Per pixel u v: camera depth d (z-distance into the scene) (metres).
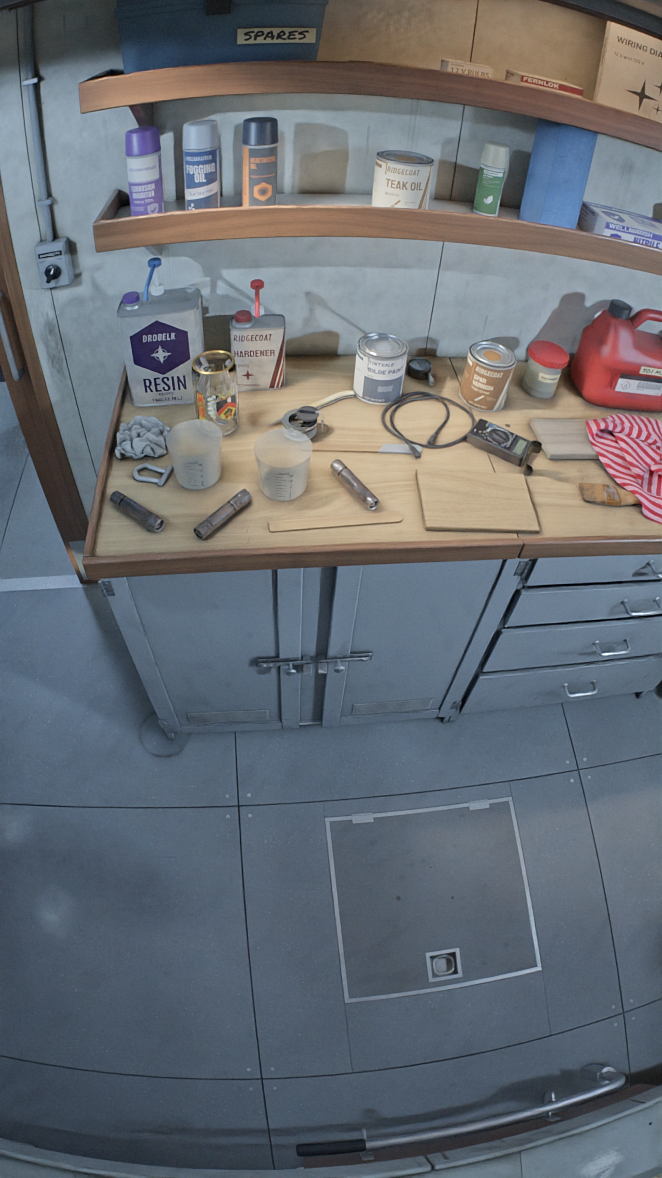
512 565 1.259
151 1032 1.338
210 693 1.599
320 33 0.696
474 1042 1.364
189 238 0.970
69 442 1.583
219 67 0.700
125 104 0.728
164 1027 1.351
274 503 1.171
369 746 1.887
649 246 1.016
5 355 1.360
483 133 0.997
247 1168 1.100
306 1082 1.286
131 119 0.904
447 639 1.488
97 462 1.657
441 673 1.630
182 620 1.315
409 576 1.266
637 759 1.881
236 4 0.615
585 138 0.861
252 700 1.651
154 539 1.109
